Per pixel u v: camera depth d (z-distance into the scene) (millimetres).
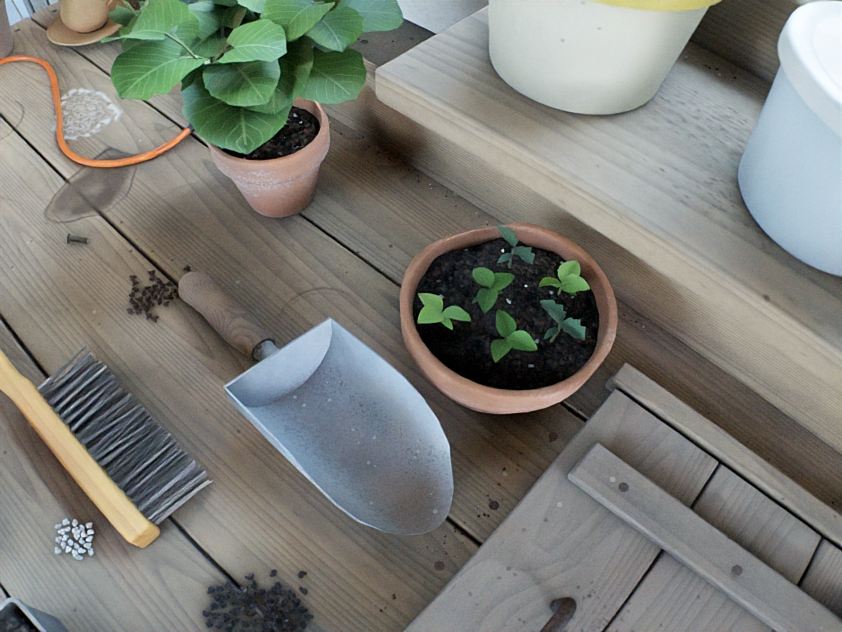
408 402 412
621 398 443
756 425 453
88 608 359
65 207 540
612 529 390
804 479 429
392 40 612
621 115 269
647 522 384
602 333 415
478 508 413
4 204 540
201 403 444
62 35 685
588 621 357
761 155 222
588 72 241
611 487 397
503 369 401
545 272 452
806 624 346
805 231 214
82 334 470
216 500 406
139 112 614
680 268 235
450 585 368
